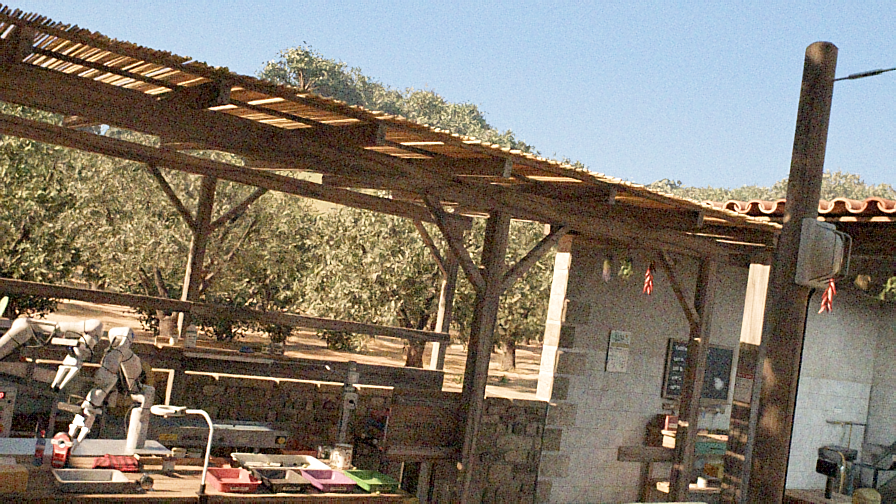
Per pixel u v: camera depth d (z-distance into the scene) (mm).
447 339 7552
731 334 9948
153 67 3334
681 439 5208
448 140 3757
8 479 3385
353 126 3702
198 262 6316
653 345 9229
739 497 6522
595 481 8826
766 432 2295
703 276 5260
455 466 4285
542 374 8560
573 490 8661
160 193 13742
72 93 3202
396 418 4140
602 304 8784
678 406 9451
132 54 3005
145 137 14537
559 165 4014
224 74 3198
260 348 6573
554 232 4573
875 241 5943
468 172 4119
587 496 8772
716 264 5267
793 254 2316
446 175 4147
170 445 6256
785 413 2289
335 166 3816
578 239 8451
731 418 6684
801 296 2307
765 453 2289
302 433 7004
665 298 9305
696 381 5207
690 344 5262
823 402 11023
